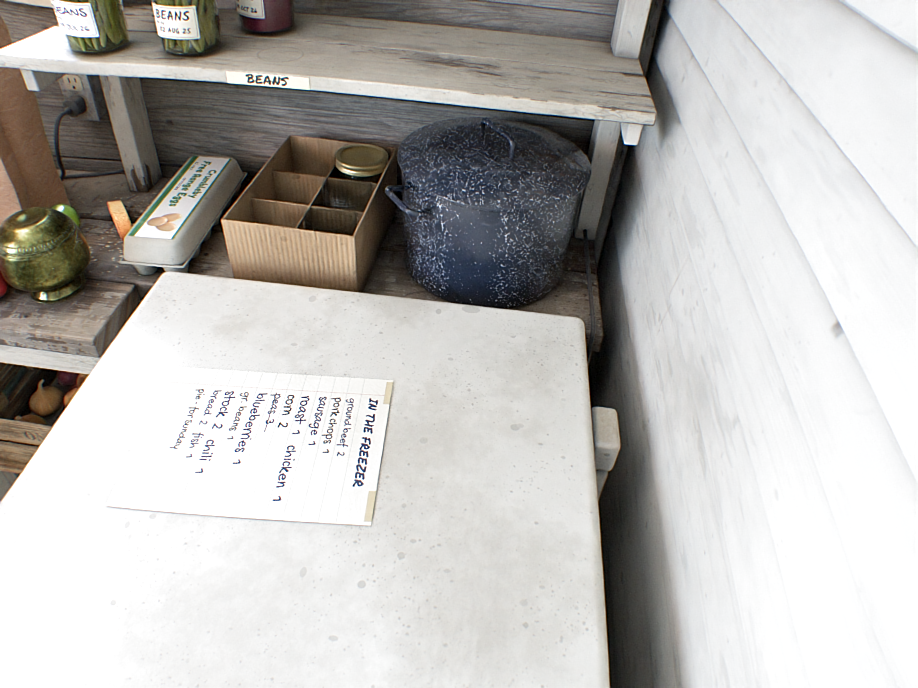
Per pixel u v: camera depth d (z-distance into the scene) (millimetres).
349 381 775
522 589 594
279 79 803
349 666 531
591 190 1095
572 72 875
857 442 361
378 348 823
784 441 451
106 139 1215
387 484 670
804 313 444
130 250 955
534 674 537
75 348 896
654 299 840
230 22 950
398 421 735
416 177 895
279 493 651
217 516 628
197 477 658
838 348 397
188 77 811
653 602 692
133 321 829
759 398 497
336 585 584
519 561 615
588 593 596
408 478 677
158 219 992
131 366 769
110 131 1203
